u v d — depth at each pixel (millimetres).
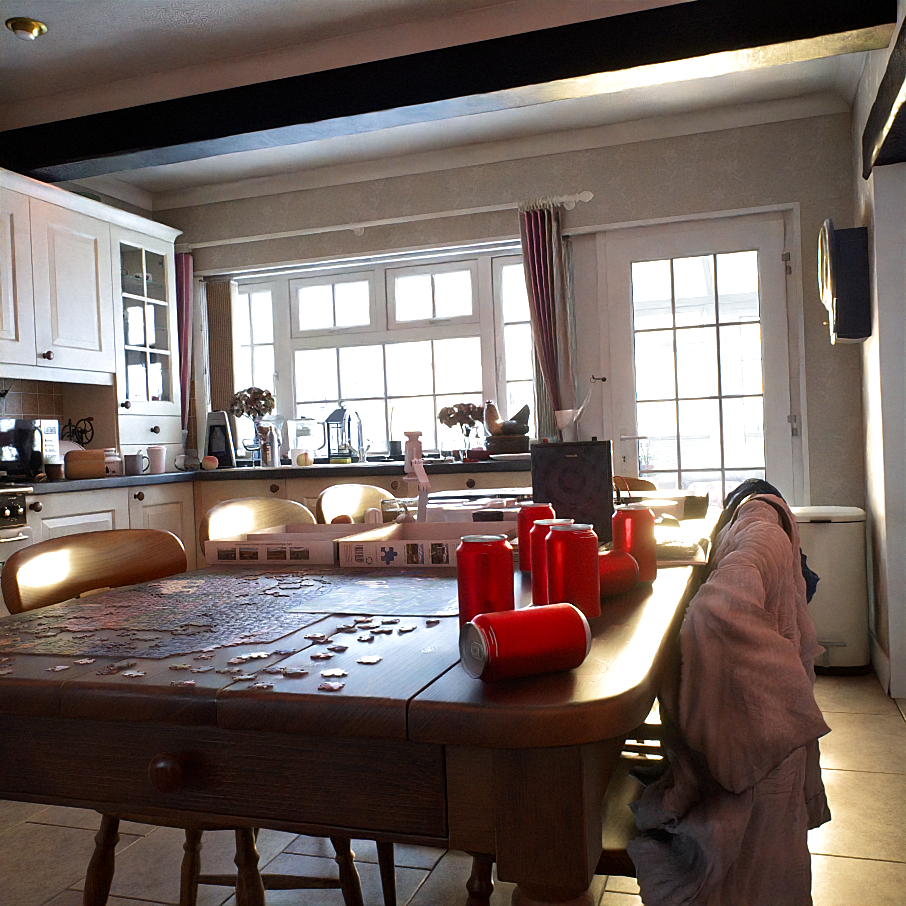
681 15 2884
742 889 1150
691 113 4070
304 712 853
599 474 2026
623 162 4241
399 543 1736
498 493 2768
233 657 1027
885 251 3268
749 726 1030
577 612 900
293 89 3329
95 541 1679
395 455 4642
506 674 857
